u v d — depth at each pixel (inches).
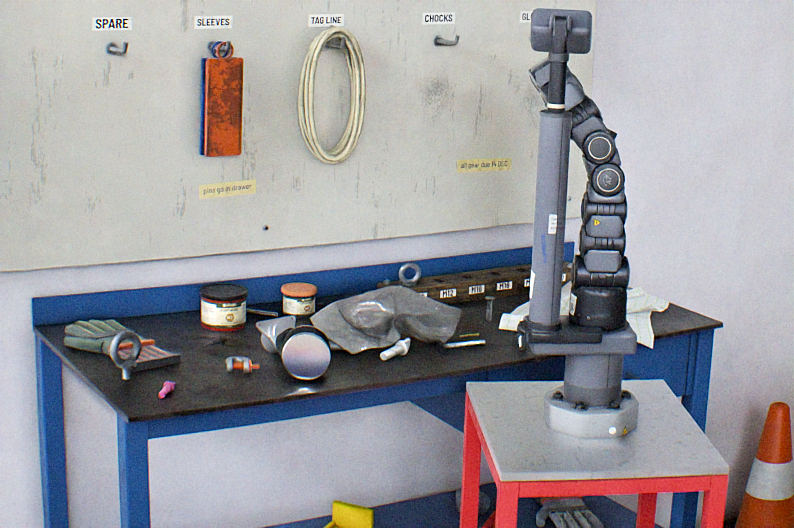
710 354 128.30
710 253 156.00
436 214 134.32
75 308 117.39
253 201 124.10
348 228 129.42
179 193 120.29
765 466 150.02
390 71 130.24
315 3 125.56
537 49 99.40
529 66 138.36
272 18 123.49
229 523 127.46
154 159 118.81
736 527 152.04
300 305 123.15
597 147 98.76
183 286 122.62
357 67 125.82
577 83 100.07
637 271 150.59
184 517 124.93
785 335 163.95
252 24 122.53
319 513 132.57
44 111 113.27
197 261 123.66
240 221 123.60
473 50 134.78
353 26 127.78
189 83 119.91
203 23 120.07
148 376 106.26
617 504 137.11
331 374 109.77
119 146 117.03
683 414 103.70
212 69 117.99
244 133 123.06
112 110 116.43
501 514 92.22
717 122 154.54
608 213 99.28
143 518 99.85
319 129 126.93
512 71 137.36
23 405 115.92
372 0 128.56
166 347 113.26
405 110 131.46
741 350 160.28
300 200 126.56
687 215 153.57
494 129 136.90
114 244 117.49
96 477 120.00
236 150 119.79
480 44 135.13
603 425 98.55
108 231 117.11
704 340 127.69
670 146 151.27
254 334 118.24
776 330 163.03
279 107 124.63
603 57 145.31
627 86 147.34
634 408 100.13
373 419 134.84
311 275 129.31
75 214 115.42
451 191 134.97
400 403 136.31
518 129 138.38
